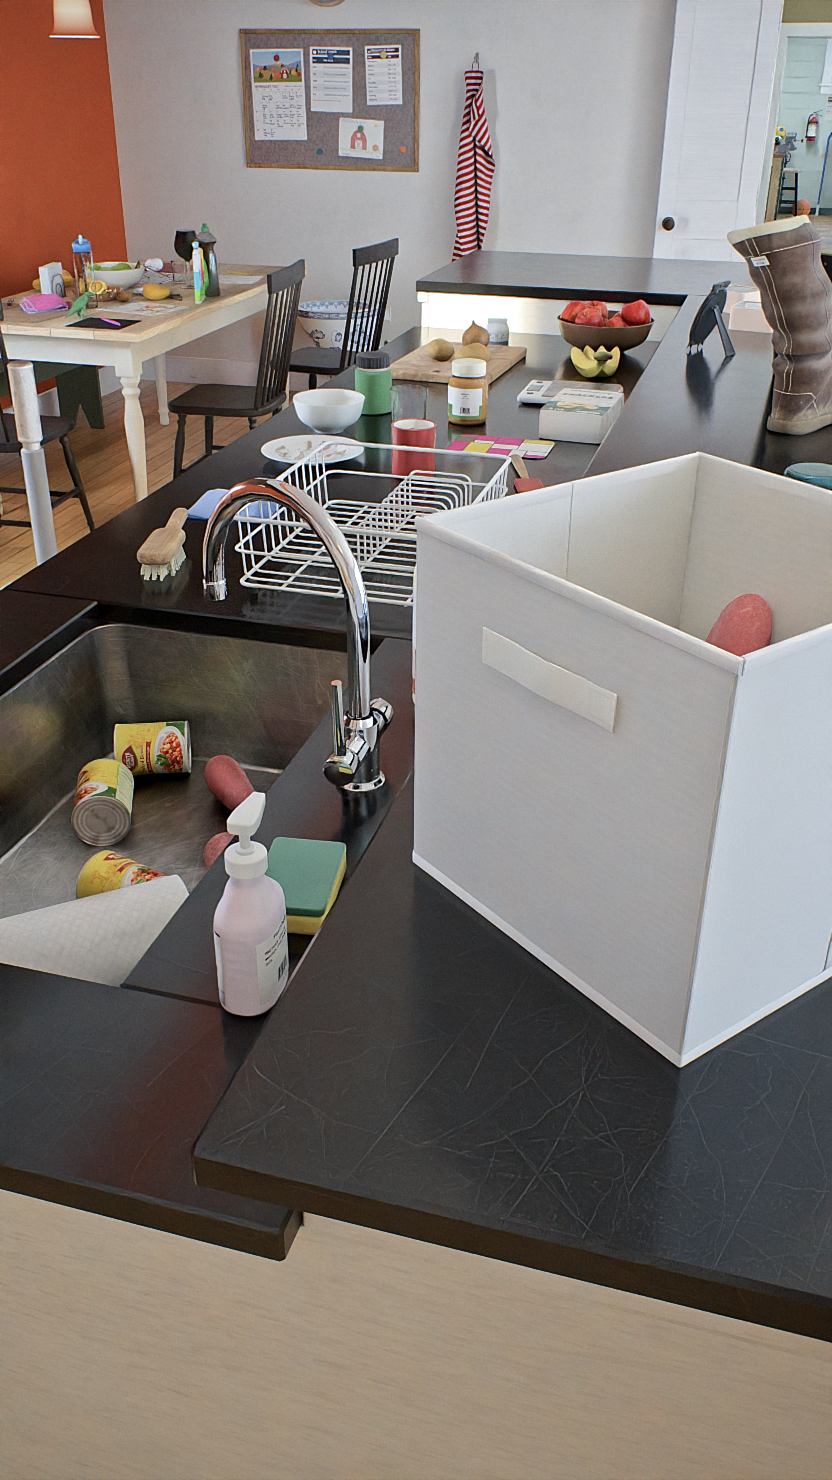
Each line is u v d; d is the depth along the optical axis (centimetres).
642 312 323.1
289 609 174.6
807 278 200.3
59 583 182.8
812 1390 78.8
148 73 628.7
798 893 77.2
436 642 85.4
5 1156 87.0
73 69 603.0
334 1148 71.0
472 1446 91.7
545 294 348.7
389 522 193.8
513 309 355.0
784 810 72.2
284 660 172.7
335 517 209.1
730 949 74.8
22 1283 98.7
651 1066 77.0
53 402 624.0
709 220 579.2
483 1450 91.6
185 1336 95.7
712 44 546.2
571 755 76.9
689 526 100.2
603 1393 84.7
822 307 201.9
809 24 1202.9
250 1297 91.0
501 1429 89.8
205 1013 100.2
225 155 636.8
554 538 91.5
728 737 65.7
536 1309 82.6
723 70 550.5
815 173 1666.7
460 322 360.9
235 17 604.9
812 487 89.8
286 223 644.0
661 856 72.7
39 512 335.7
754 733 67.0
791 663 66.5
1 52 548.3
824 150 1651.4
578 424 251.1
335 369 527.3
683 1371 81.4
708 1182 69.0
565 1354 83.9
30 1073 94.2
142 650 178.7
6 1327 102.4
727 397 233.1
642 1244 65.3
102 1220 91.8
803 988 82.8
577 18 564.2
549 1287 81.3
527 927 86.2
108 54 630.0
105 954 128.0
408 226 627.4
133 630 177.7
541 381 292.1
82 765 177.5
